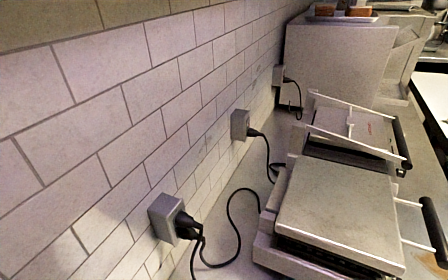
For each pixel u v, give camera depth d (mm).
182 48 475
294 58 1200
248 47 815
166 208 476
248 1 732
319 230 501
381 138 815
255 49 887
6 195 250
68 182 310
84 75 299
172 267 634
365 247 467
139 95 395
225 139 796
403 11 1423
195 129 594
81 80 297
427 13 1350
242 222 755
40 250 295
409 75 1425
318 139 843
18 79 238
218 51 620
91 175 340
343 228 503
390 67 1440
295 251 549
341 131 860
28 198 269
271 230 589
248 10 747
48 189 288
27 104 249
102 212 373
